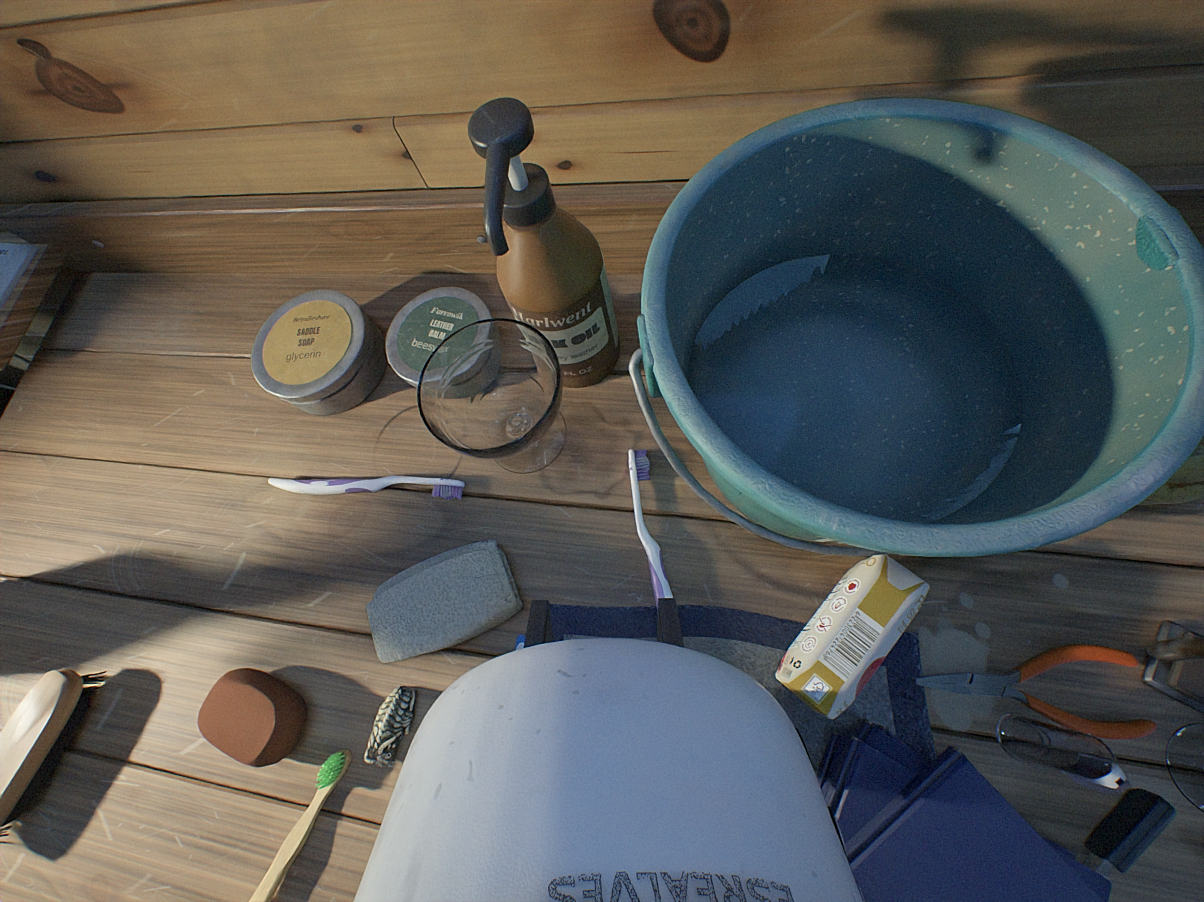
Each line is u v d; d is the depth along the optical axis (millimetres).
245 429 514
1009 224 293
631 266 485
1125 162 352
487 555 391
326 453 488
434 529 444
